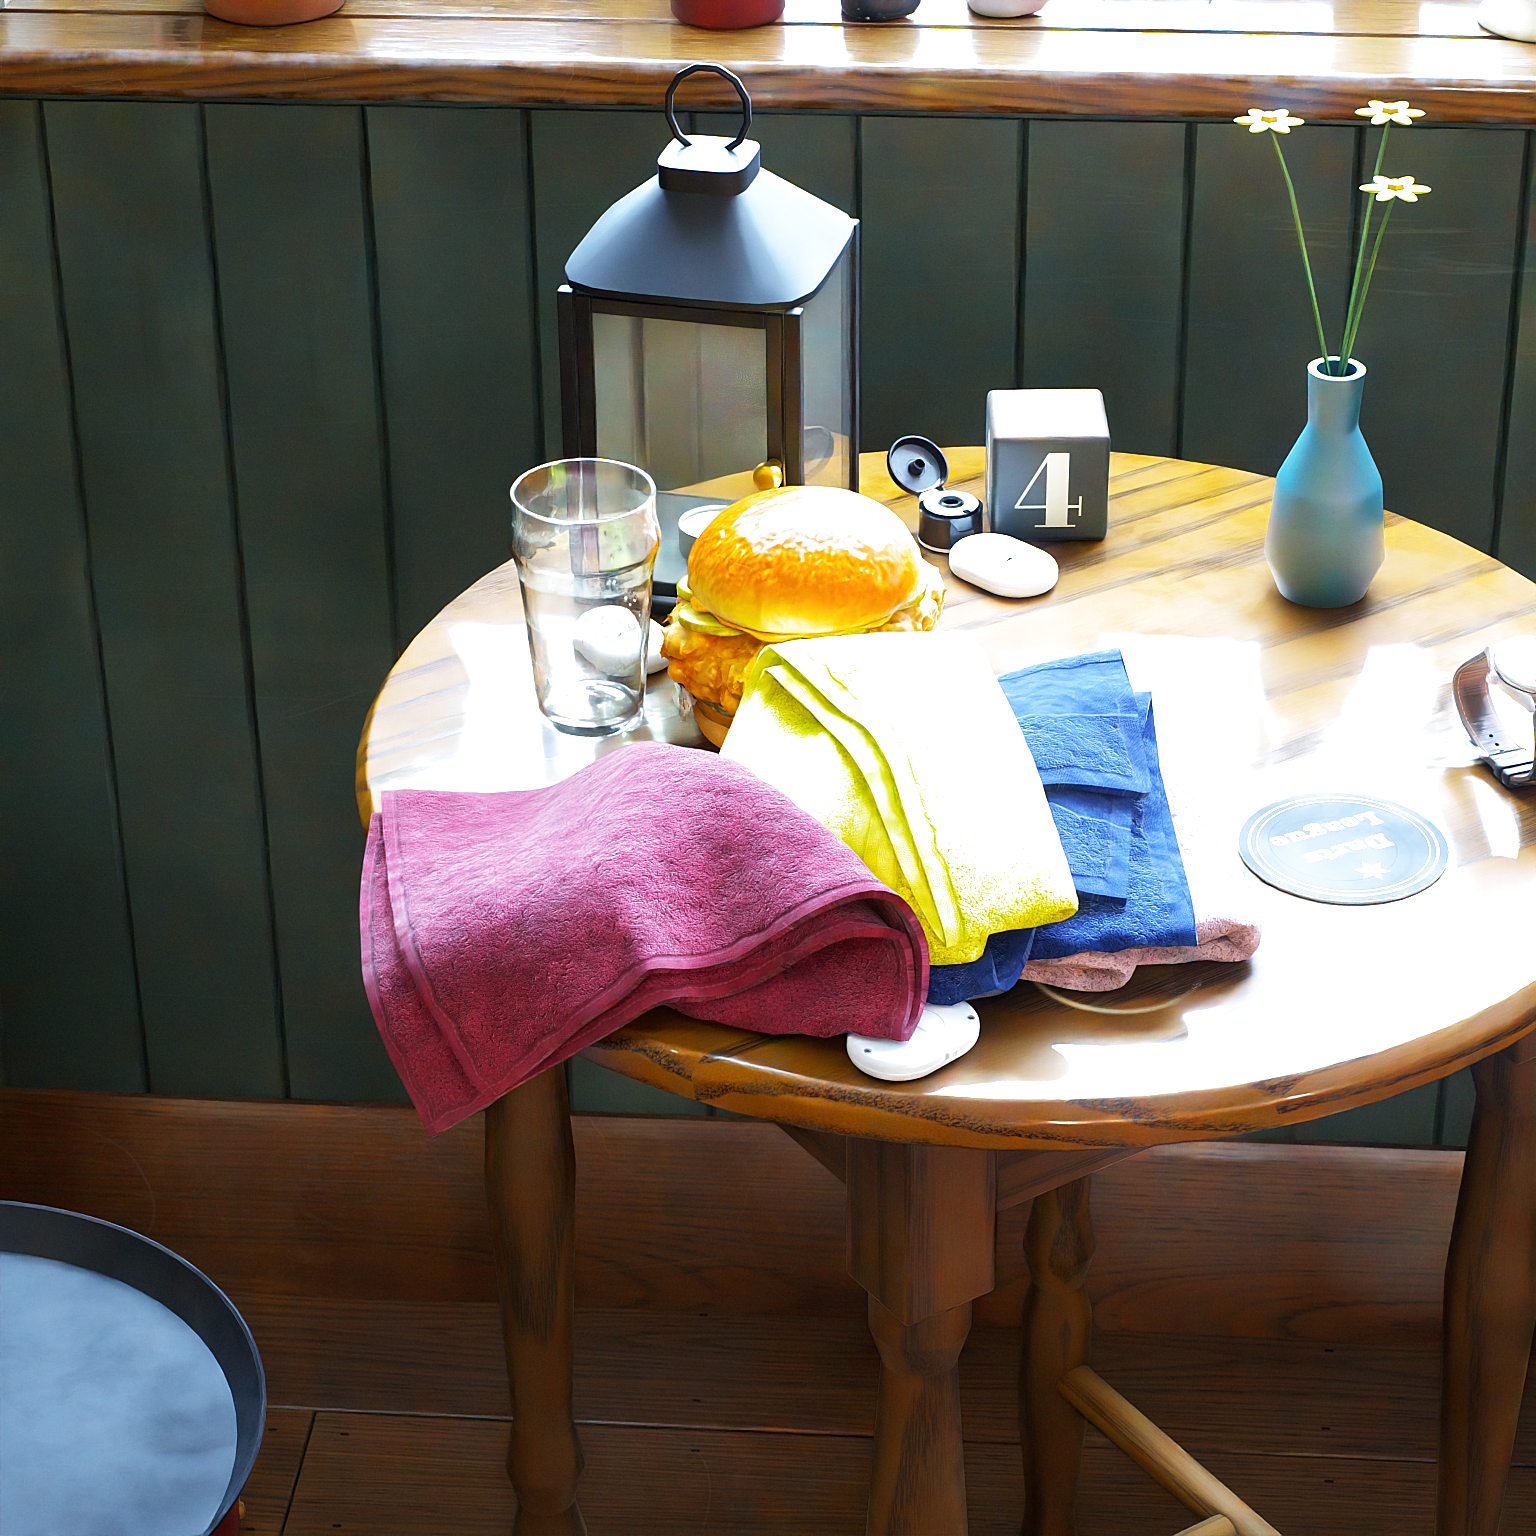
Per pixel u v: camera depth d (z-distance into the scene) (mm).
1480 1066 1864
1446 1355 1961
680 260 1853
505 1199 2020
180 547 2403
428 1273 2650
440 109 2243
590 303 1864
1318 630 1920
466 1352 2613
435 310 2308
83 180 2284
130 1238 1932
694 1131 2582
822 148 2236
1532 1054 1842
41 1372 1871
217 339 2331
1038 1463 2362
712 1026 1628
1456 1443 1979
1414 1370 2585
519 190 2265
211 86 2173
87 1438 1829
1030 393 2019
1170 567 1980
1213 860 1689
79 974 2572
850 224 1918
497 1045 1631
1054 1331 2306
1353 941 1679
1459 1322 1939
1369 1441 2524
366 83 2164
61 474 2384
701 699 1799
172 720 2466
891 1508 1746
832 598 1762
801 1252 2614
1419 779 1796
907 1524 1747
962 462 2087
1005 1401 2563
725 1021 1619
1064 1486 2372
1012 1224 2588
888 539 1787
